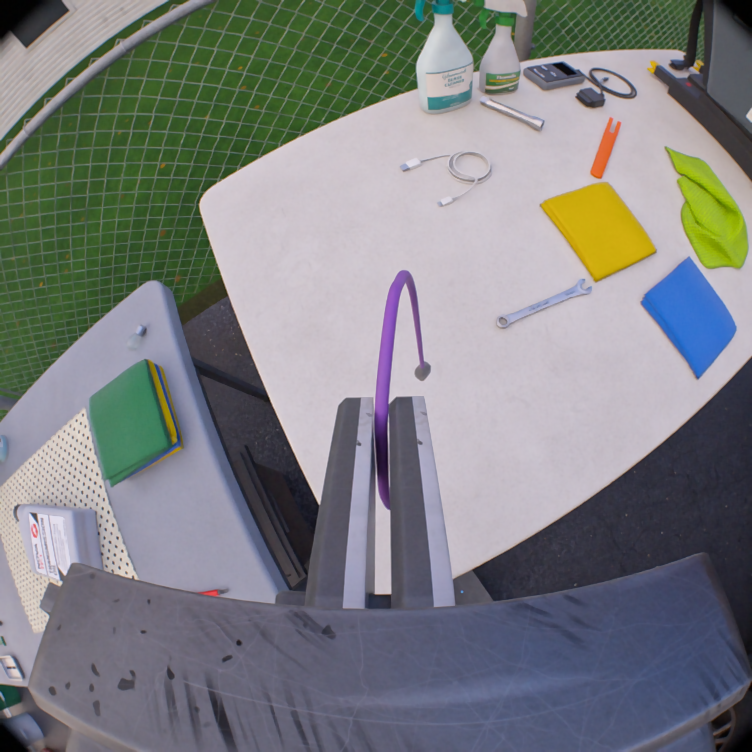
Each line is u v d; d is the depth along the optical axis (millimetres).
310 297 525
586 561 1030
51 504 522
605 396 442
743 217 427
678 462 1043
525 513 427
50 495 526
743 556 898
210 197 603
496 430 454
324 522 61
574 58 590
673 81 497
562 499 424
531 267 492
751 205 459
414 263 515
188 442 505
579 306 471
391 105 597
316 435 483
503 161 537
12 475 554
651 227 480
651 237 476
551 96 563
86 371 566
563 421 444
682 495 1015
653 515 1022
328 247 540
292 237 553
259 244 559
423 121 577
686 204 476
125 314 575
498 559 1078
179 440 493
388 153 568
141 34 439
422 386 478
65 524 444
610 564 1013
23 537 452
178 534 478
